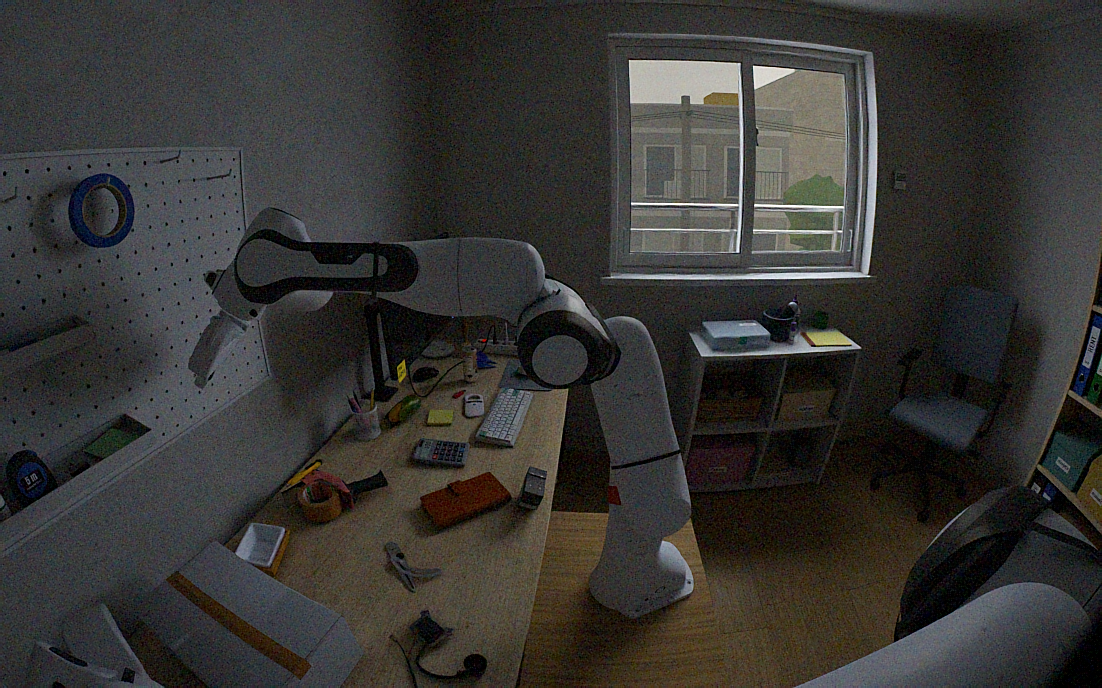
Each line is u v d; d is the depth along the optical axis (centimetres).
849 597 79.4
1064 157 67.8
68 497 29.4
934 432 103.3
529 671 47.2
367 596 58.4
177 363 62.8
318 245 50.1
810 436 161.6
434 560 69.1
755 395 161.5
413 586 61.7
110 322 49.5
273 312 95.0
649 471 52.7
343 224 127.5
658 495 50.4
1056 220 75.3
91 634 11.3
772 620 84.3
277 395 93.9
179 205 65.2
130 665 11.5
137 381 53.3
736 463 157.2
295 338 103.0
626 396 53.5
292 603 43.4
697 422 161.7
